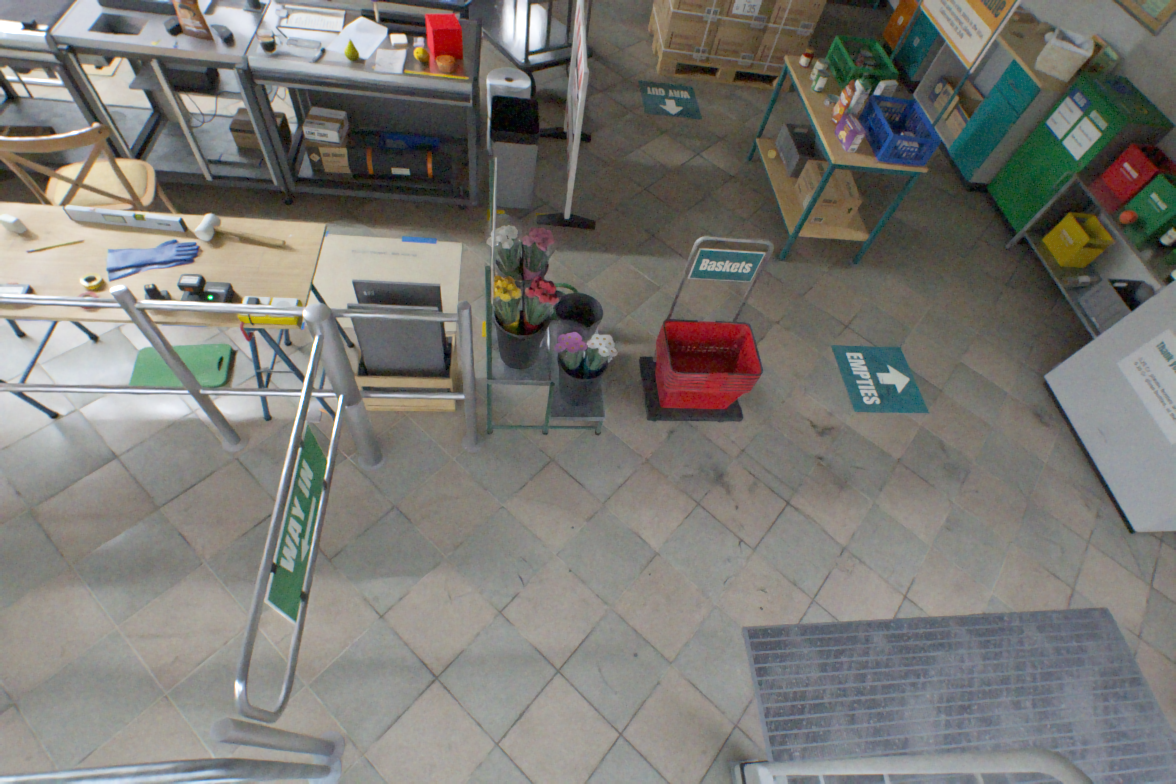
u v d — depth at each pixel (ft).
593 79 15.722
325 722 6.969
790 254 13.051
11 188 10.582
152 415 8.688
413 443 9.111
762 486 9.688
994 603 9.203
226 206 11.167
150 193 9.106
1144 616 9.504
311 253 7.646
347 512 8.366
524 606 8.051
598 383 8.984
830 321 12.086
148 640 7.135
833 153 10.863
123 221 7.345
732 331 9.408
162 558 7.657
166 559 7.658
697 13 15.120
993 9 9.717
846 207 12.361
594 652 7.871
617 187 13.369
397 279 10.844
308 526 5.904
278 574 5.123
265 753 6.717
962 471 10.517
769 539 9.185
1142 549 10.214
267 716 4.870
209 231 7.400
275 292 7.216
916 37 17.588
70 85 9.257
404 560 8.130
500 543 8.474
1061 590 9.518
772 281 12.471
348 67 9.359
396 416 9.319
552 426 9.453
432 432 9.266
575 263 11.825
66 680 6.792
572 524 8.805
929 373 11.724
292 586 5.478
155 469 8.266
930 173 15.844
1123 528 10.396
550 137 13.975
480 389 9.842
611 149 14.129
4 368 8.721
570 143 12.140
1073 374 11.235
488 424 9.174
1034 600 9.342
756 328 11.640
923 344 12.154
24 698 6.641
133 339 9.321
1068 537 10.105
